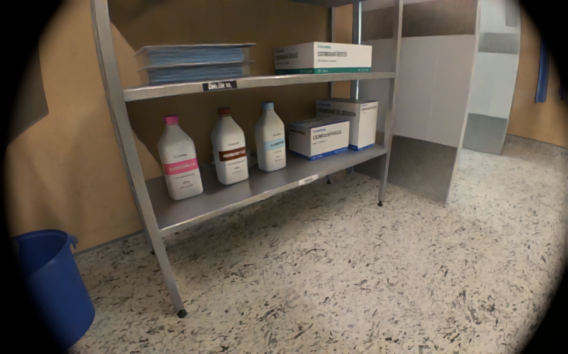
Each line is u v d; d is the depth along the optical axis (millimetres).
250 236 1044
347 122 1037
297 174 866
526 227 989
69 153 705
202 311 711
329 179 1484
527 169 1582
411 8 1065
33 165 645
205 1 818
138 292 772
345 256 912
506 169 1596
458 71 999
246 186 791
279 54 945
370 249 941
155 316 690
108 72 427
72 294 582
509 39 1551
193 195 737
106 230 838
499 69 1677
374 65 1309
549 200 1179
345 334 632
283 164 921
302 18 1078
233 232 1074
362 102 1040
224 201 704
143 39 742
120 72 732
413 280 788
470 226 1034
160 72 572
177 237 1016
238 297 758
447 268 823
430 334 609
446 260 859
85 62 663
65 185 720
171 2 755
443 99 1084
